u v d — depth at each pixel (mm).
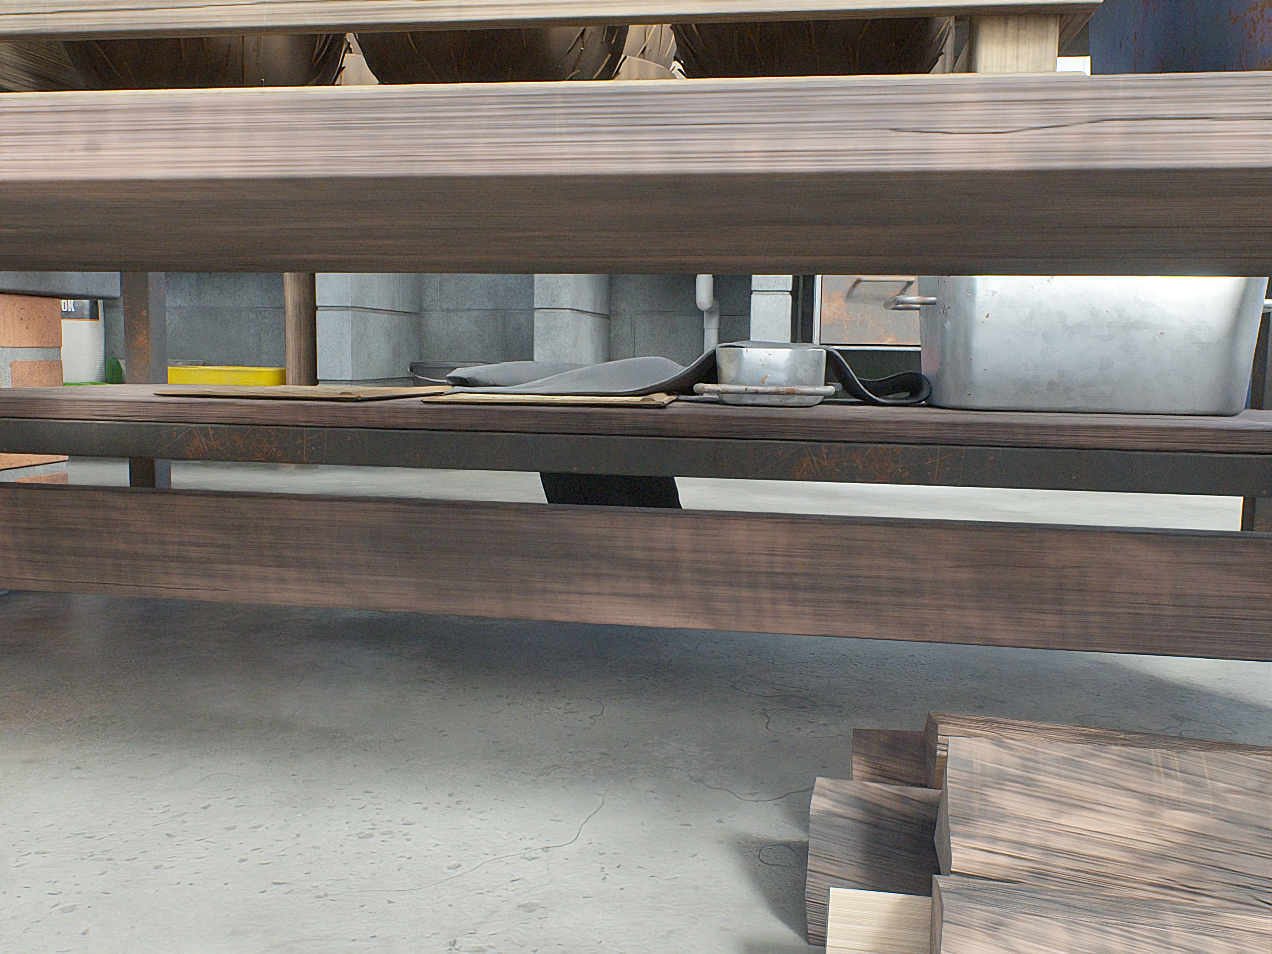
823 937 546
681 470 864
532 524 686
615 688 958
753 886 606
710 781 754
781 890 602
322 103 330
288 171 334
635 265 641
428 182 334
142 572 734
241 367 3264
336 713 881
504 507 689
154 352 1322
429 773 760
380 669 1003
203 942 540
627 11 346
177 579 730
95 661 1014
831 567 657
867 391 1034
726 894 597
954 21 609
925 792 577
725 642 1116
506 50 407
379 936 548
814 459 846
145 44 422
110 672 980
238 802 706
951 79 301
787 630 666
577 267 664
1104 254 529
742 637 1137
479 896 590
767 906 584
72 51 441
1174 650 630
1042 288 933
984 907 427
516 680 976
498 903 583
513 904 582
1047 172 300
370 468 2664
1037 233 444
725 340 3298
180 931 550
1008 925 418
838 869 552
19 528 746
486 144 323
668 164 315
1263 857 470
